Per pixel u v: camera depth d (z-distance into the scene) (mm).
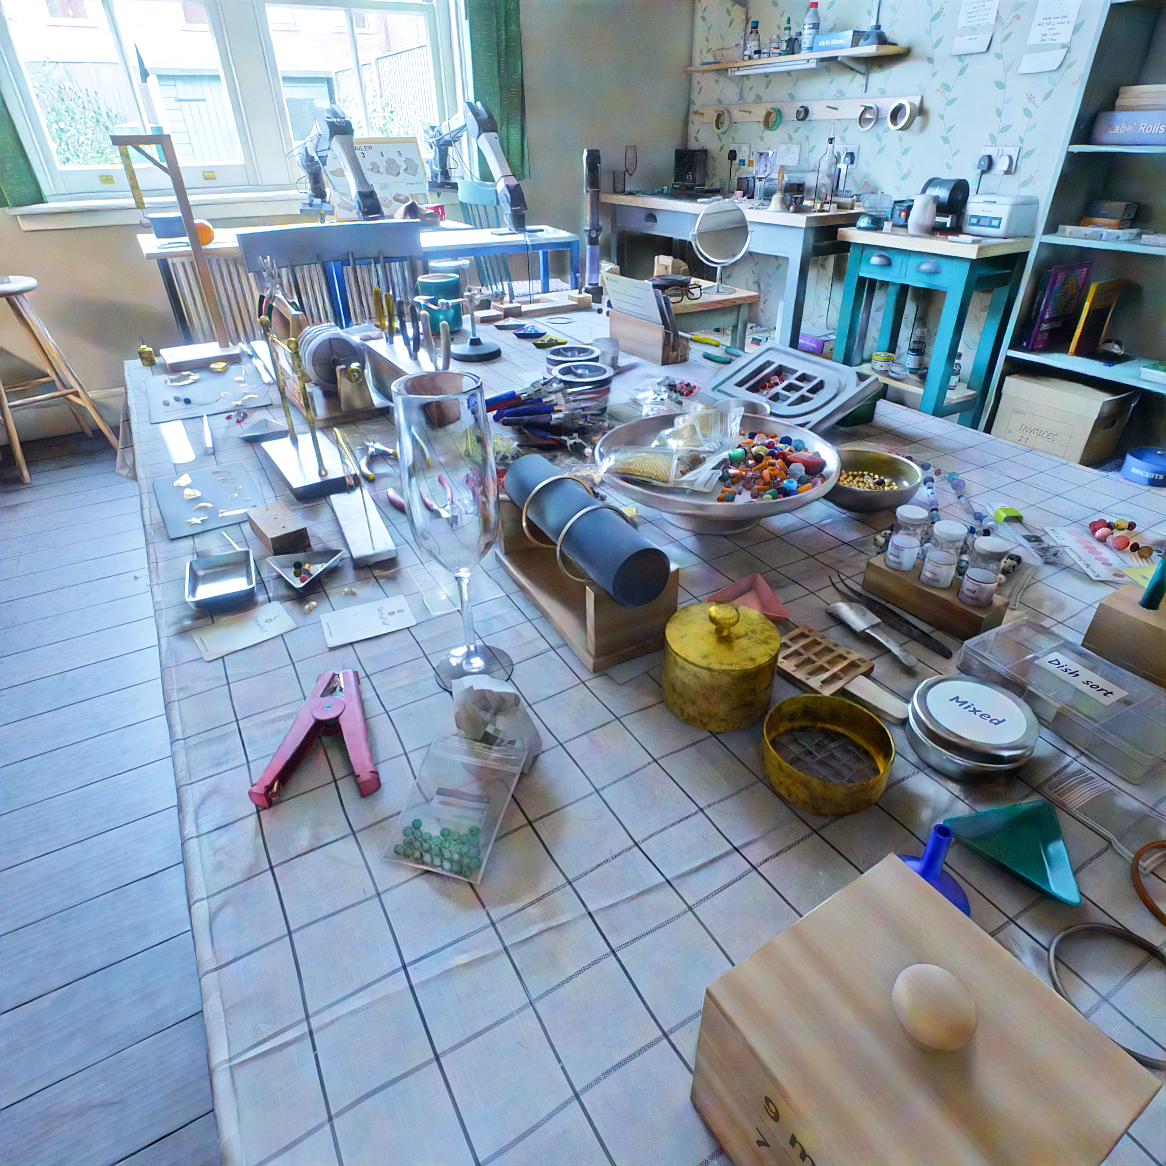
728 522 699
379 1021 321
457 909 367
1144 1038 311
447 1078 302
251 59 2908
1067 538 680
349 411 981
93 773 1445
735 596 602
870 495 693
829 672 509
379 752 461
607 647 521
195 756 460
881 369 3012
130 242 2921
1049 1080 221
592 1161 277
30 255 2784
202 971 342
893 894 275
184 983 1085
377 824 413
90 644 1812
